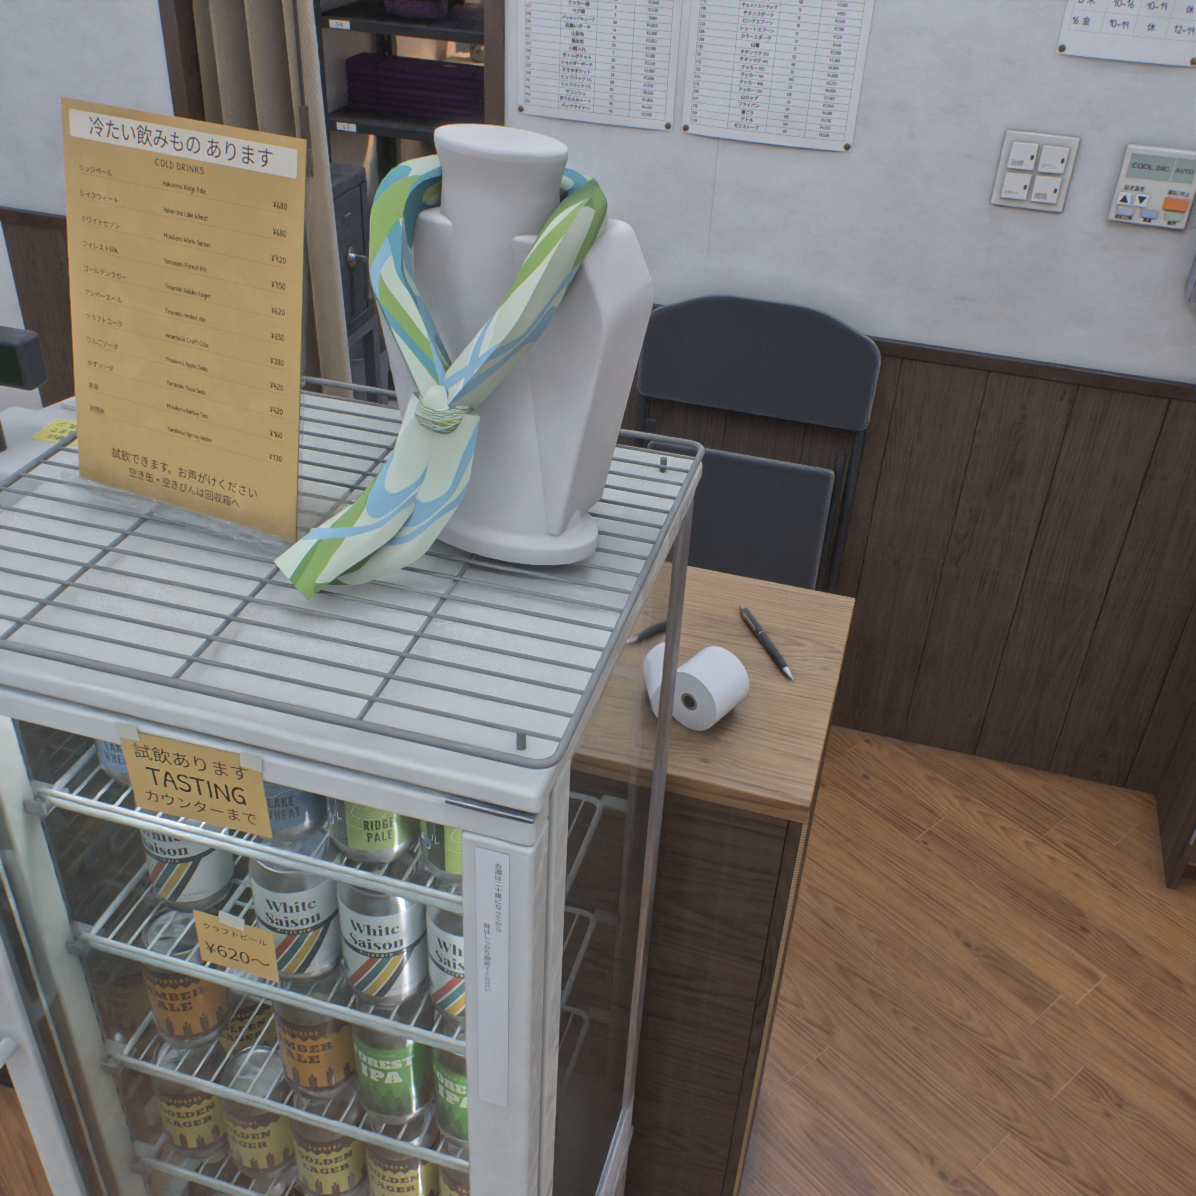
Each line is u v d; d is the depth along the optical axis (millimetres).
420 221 735
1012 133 2009
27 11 2392
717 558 2425
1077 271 2101
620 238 726
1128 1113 1972
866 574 2516
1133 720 2520
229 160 734
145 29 2344
